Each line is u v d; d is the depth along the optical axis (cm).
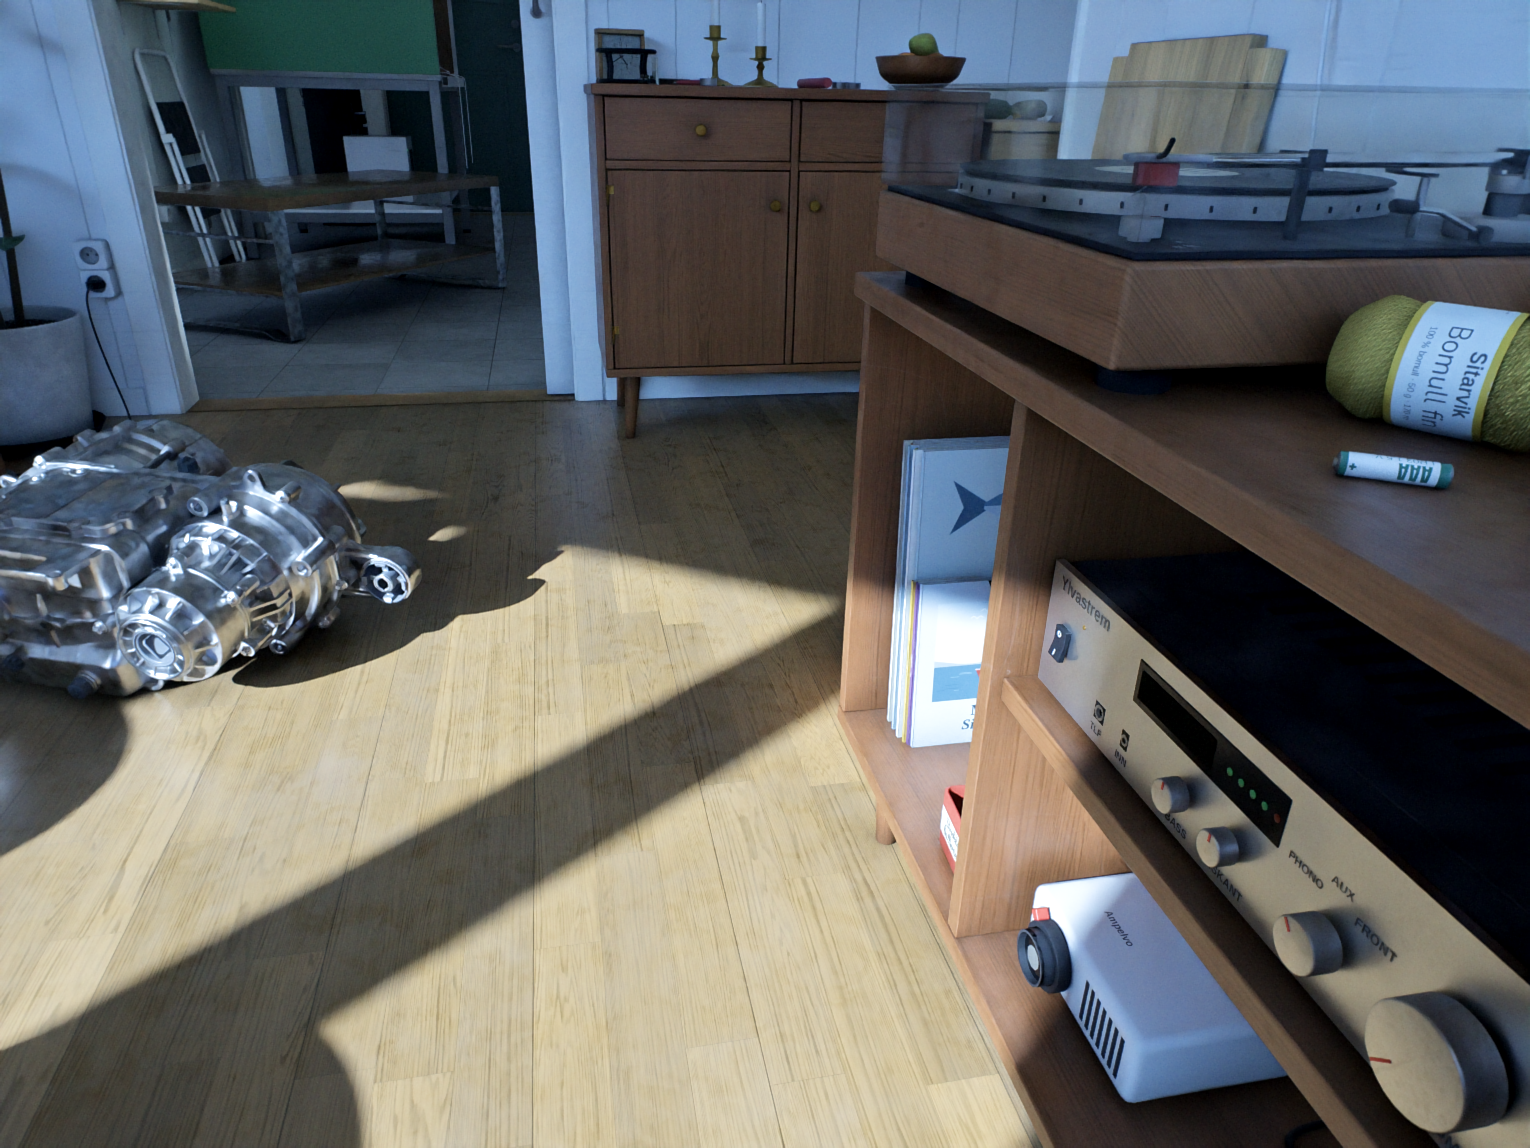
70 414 231.1
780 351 242.8
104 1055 88.4
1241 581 64.8
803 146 224.5
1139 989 70.1
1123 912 76.7
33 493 137.2
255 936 101.0
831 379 288.5
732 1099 85.7
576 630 159.4
